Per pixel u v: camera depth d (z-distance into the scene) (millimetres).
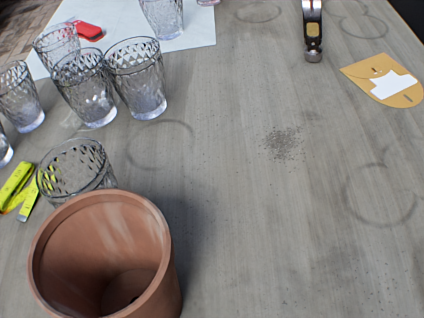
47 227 328
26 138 607
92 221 358
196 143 533
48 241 331
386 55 600
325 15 716
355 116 521
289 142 508
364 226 407
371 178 448
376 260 377
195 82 625
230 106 573
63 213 339
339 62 607
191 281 399
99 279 390
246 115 555
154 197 483
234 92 593
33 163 562
